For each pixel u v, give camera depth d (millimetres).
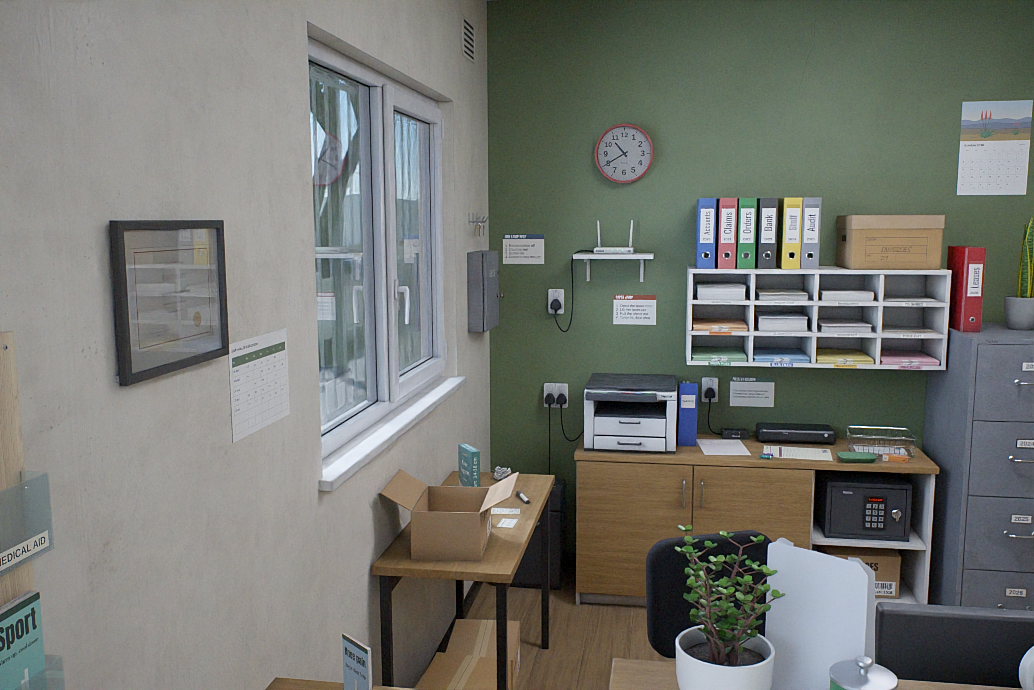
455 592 4074
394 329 3230
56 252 1372
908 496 4077
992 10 4141
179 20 1702
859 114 4295
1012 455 3787
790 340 4480
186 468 1758
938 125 4245
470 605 4331
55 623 1386
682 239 4509
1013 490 3806
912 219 4020
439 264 3861
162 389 1668
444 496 3154
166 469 1687
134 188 1569
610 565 4284
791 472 4085
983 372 3761
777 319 4169
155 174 1632
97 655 1491
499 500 2867
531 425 4768
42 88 1335
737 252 4182
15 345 1289
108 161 1495
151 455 1637
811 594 1333
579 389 4699
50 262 1359
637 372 4637
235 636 1974
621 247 4488
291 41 2204
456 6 3878
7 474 1259
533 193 4600
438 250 3853
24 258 1304
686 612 2632
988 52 4168
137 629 1604
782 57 4317
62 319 1389
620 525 4249
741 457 4160
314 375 2389
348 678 1933
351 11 2612
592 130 4509
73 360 1416
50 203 1357
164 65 1654
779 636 1376
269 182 2098
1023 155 4201
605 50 4446
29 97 1308
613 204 4541
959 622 1524
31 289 1320
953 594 3930
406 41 3158
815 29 4276
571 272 4595
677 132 4443
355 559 2737
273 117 2113
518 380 4746
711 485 4153
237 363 1954
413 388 3488
